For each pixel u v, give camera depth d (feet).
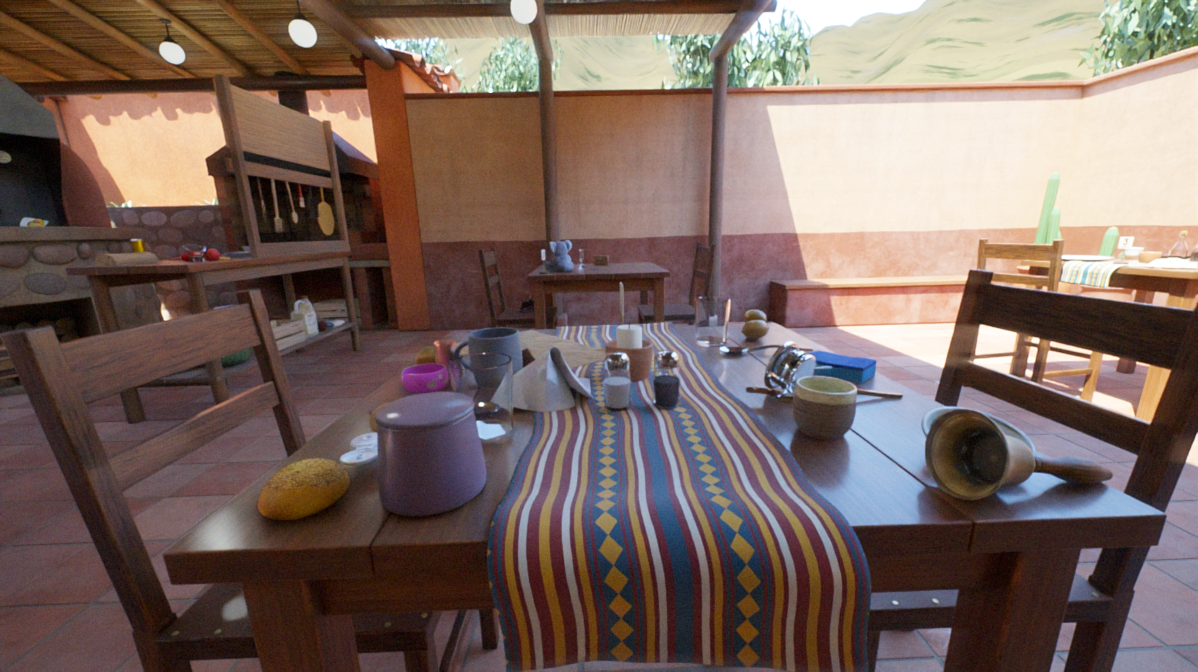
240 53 14.285
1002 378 2.924
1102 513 1.310
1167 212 12.809
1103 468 1.432
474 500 1.451
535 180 15.079
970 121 15.009
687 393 2.333
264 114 9.990
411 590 1.478
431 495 1.340
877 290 14.907
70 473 1.945
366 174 16.275
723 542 1.231
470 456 1.415
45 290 10.671
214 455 7.223
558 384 2.188
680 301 16.148
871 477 1.525
